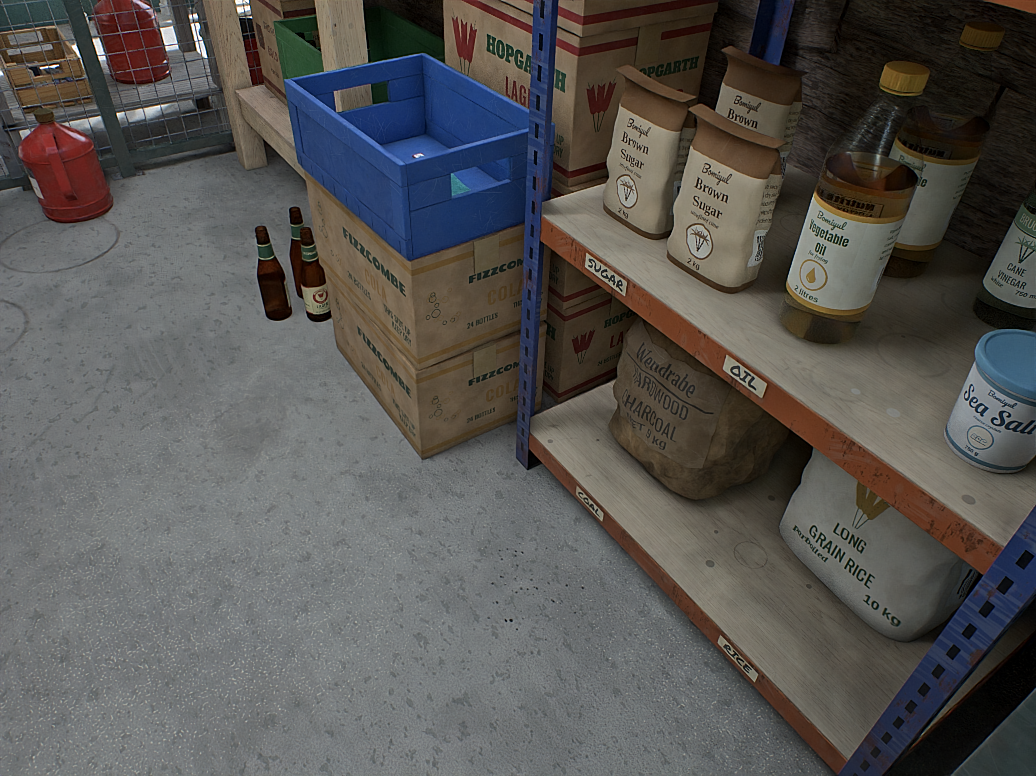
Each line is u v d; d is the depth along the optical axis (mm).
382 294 1332
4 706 1083
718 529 1236
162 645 1161
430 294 1240
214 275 1923
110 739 1053
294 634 1181
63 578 1244
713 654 1178
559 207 1120
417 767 1038
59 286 1865
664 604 1243
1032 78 940
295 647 1165
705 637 1200
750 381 860
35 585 1232
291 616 1205
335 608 1218
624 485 1301
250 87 2227
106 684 1112
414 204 1120
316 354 1699
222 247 2024
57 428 1500
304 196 2252
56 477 1405
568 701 1114
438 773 1033
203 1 2092
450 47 1442
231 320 1784
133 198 2210
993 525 692
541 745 1065
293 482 1415
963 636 741
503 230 1260
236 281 1906
